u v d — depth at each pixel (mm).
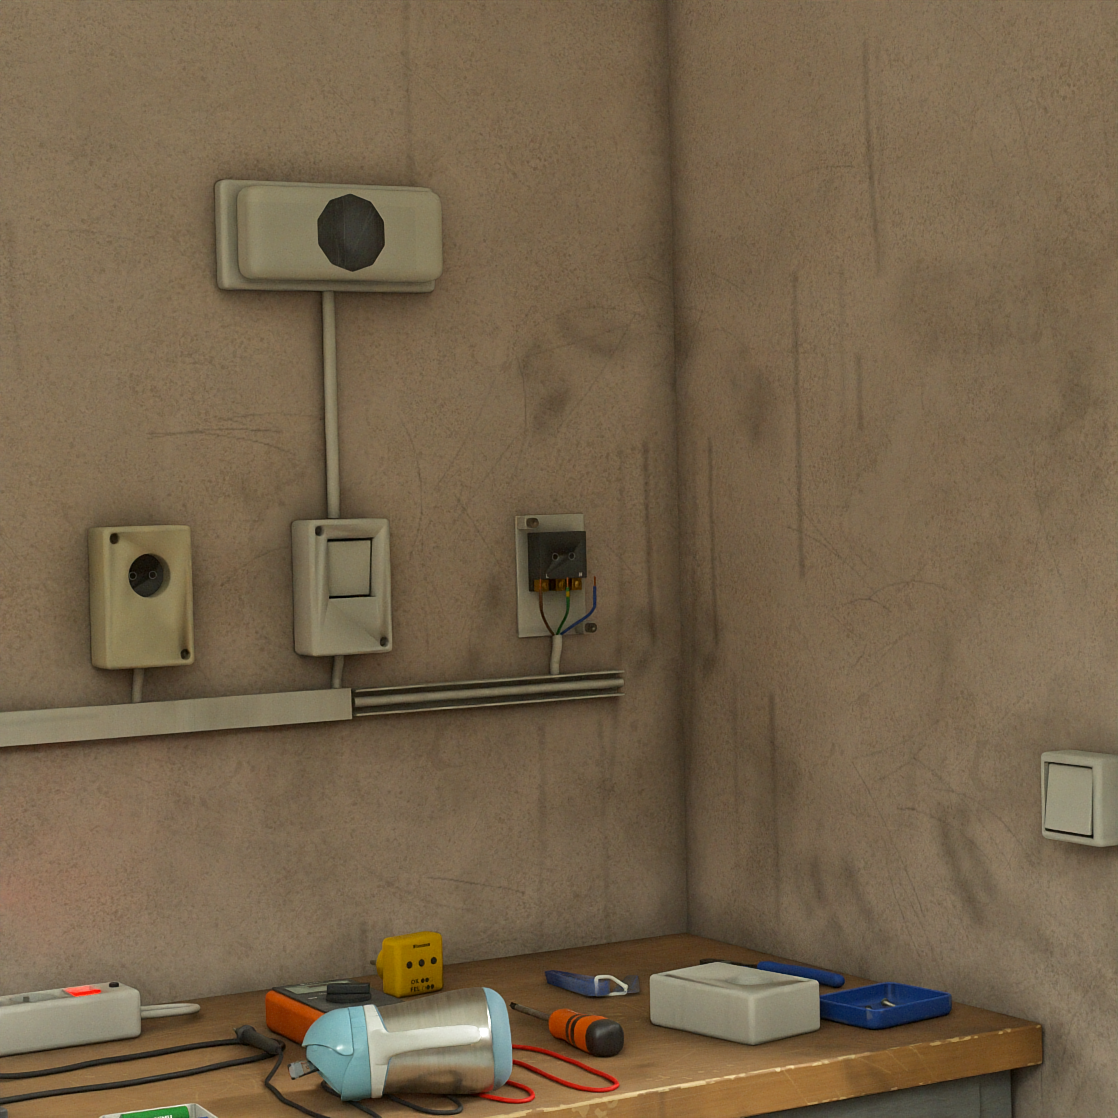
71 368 2332
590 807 2622
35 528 2317
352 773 2483
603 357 2620
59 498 2328
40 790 2324
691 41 2616
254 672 2429
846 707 2439
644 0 2637
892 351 2360
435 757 2529
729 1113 2049
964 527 2283
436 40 2516
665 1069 2078
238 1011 2340
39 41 2311
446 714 2535
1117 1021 2141
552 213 2586
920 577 2338
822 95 2434
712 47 2585
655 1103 2013
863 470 2403
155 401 2374
